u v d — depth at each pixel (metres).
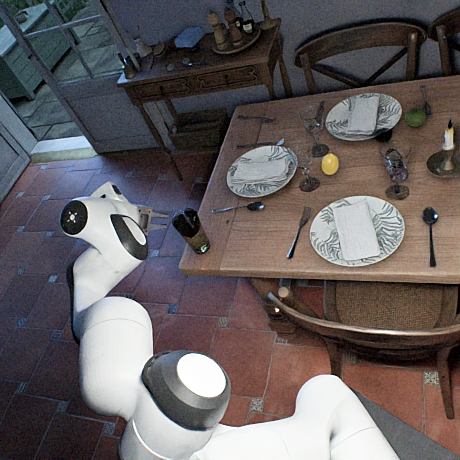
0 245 3.240
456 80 1.602
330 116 1.677
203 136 2.768
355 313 1.494
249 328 2.120
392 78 2.449
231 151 1.776
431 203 1.299
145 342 0.649
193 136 2.734
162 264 2.582
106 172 3.401
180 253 2.591
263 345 2.039
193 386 0.542
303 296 2.133
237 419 1.867
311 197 1.471
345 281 1.585
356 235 1.296
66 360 2.366
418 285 1.484
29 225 3.281
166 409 0.540
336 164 1.459
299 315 1.077
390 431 1.029
